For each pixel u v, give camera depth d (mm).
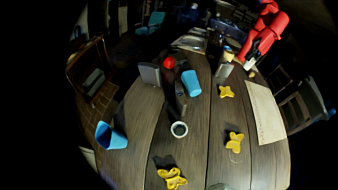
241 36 3230
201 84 406
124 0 1037
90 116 315
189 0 3861
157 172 115
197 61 535
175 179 113
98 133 57
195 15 2805
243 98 425
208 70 501
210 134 255
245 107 385
